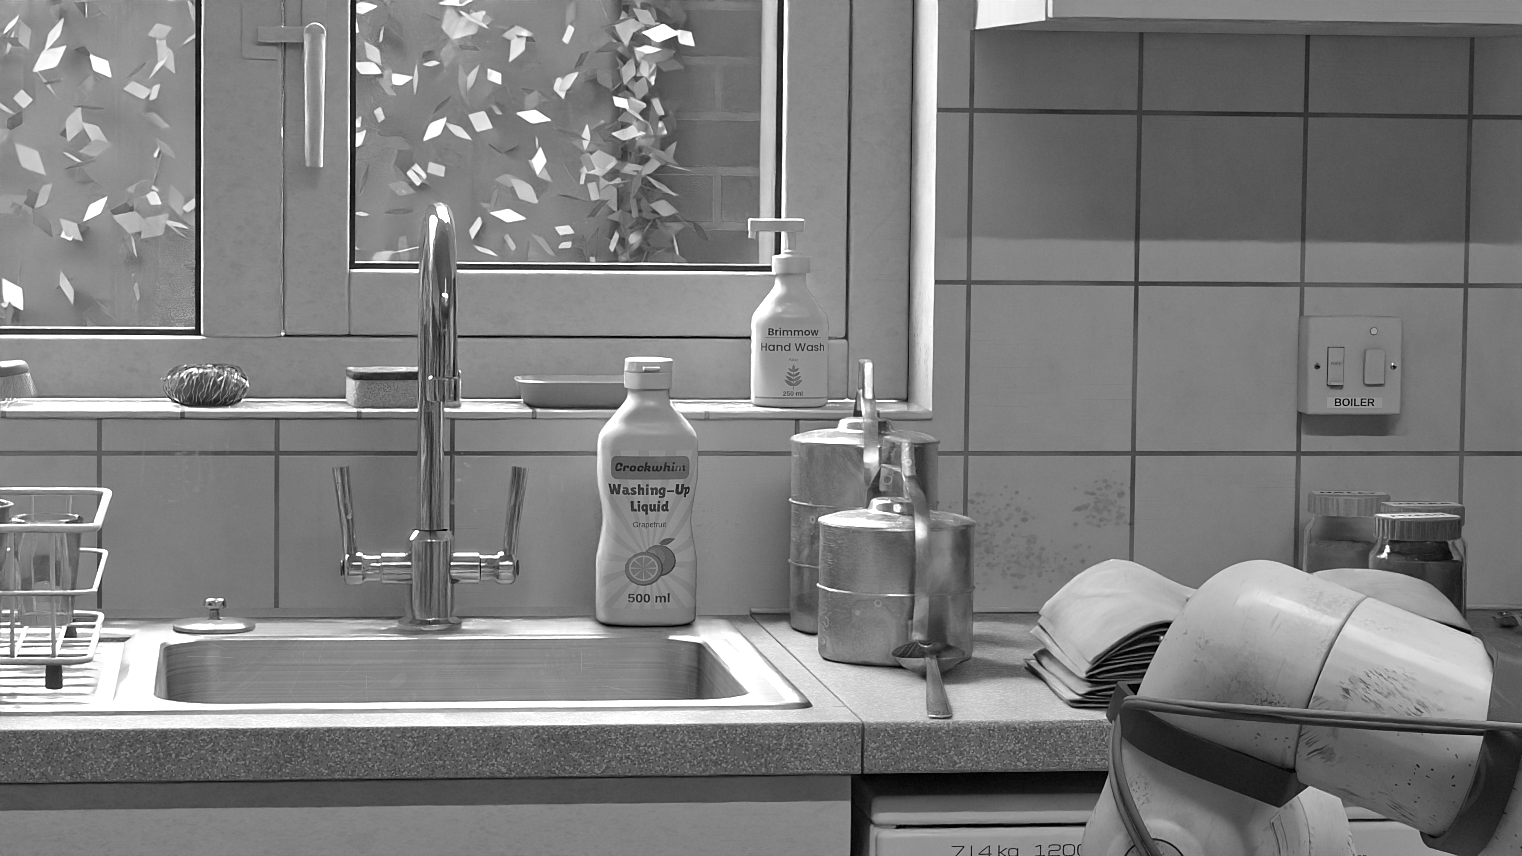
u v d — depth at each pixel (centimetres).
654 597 325.2
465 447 333.2
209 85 339.8
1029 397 339.5
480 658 319.5
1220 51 339.4
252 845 273.4
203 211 340.7
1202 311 341.0
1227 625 151.9
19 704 282.3
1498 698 147.4
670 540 325.2
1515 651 149.6
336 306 343.2
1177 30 330.9
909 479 305.4
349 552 321.9
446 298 302.5
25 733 268.5
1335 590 153.0
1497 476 345.7
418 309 321.3
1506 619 331.9
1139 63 338.5
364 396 333.2
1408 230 342.9
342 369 343.3
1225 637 151.7
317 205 342.3
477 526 333.9
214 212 340.7
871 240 348.7
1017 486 339.9
